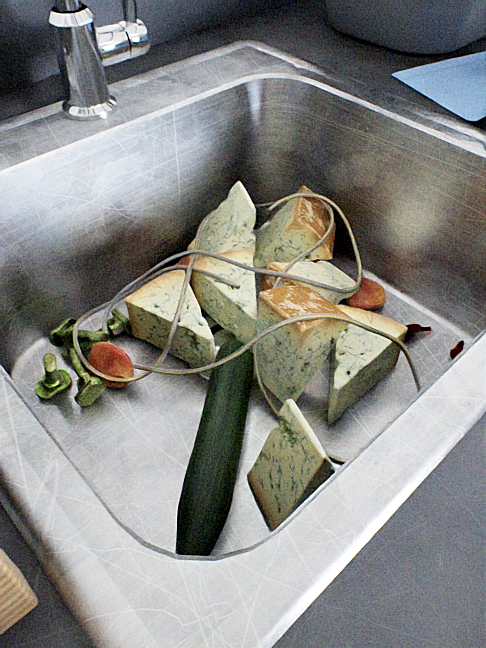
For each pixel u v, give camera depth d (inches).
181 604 8.10
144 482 16.70
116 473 16.90
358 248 23.14
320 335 17.02
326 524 8.91
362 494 9.25
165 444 17.61
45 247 18.66
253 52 22.88
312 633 7.92
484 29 23.56
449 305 20.95
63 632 7.92
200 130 20.81
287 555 8.59
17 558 8.64
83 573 8.34
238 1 25.38
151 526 15.75
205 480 15.12
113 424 18.13
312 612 8.11
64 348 20.43
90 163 18.25
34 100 19.91
